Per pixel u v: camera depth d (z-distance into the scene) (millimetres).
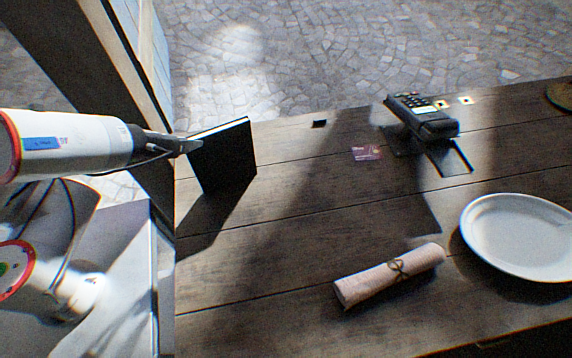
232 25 2720
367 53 2486
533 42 2578
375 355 557
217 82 2278
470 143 846
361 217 716
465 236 646
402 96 807
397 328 583
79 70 506
